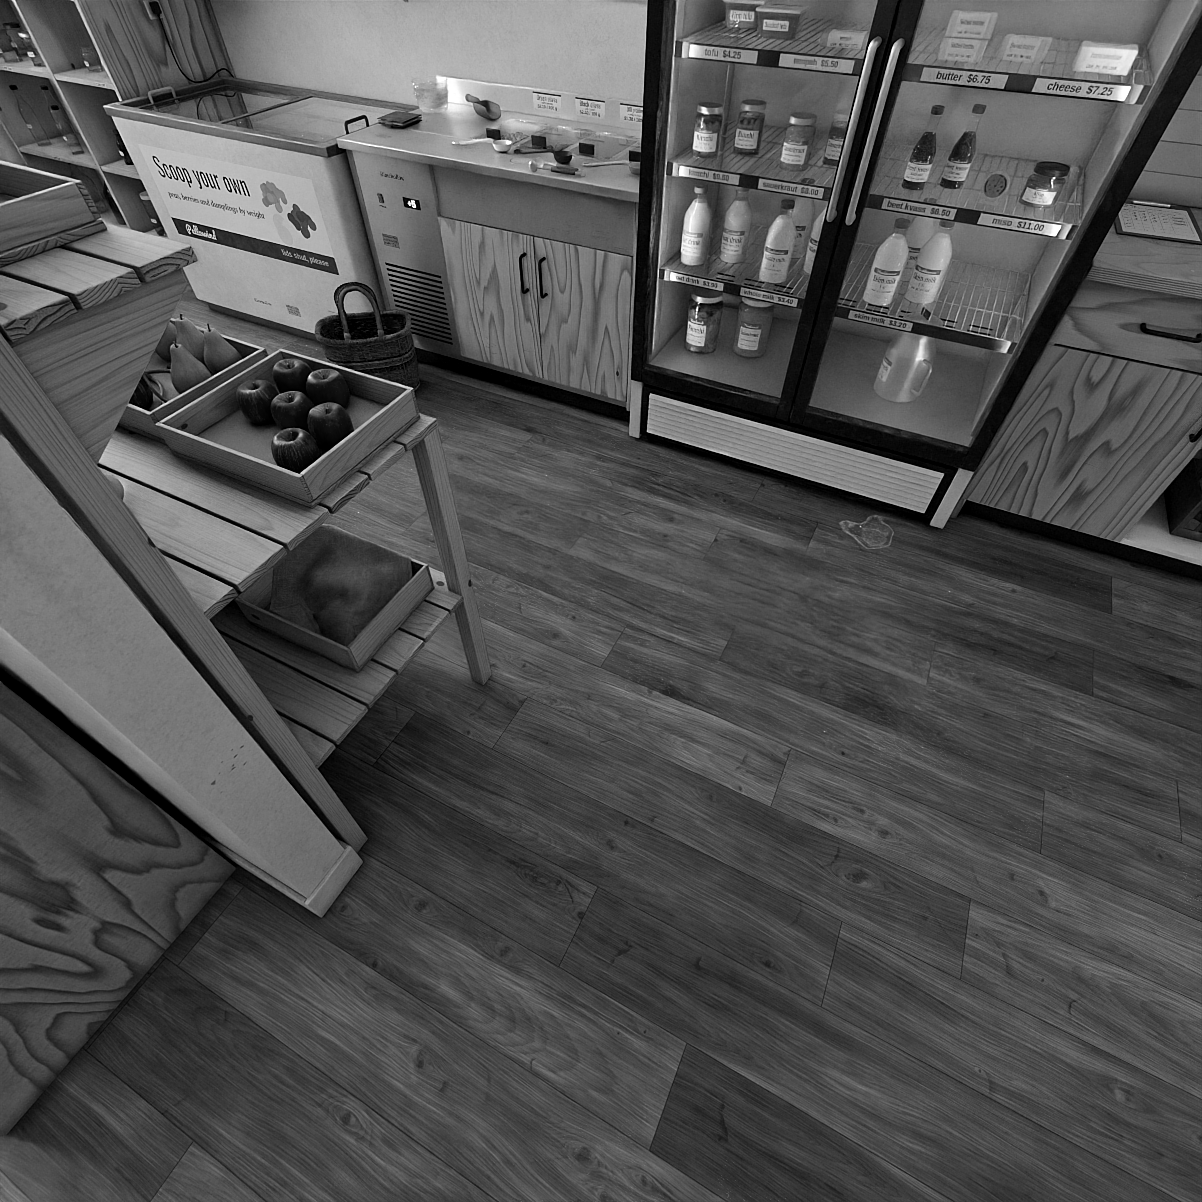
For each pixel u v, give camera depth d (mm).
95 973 1282
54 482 707
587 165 2195
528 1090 1275
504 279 2519
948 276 2322
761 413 2304
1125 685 1908
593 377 2642
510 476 2537
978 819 1639
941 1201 1174
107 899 1244
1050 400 1972
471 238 2463
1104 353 1842
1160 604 2116
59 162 3920
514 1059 1308
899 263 1929
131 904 1301
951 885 1533
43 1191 1179
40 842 1081
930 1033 1341
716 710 1844
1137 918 1489
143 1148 1217
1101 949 1446
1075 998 1384
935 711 1846
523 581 2169
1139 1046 1329
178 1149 1216
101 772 1136
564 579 2176
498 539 2302
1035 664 1955
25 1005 1166
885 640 2013
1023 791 1689
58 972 1204
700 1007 1368
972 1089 1280
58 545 710
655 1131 1235
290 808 1248
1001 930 1470
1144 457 1962
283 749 1191
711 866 1559
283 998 1376
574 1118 1247
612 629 2036
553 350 2642
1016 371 1844
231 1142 1223
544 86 2582
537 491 2478
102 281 674
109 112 2772
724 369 2429
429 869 1551
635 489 2488
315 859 1389
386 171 2437
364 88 2932
